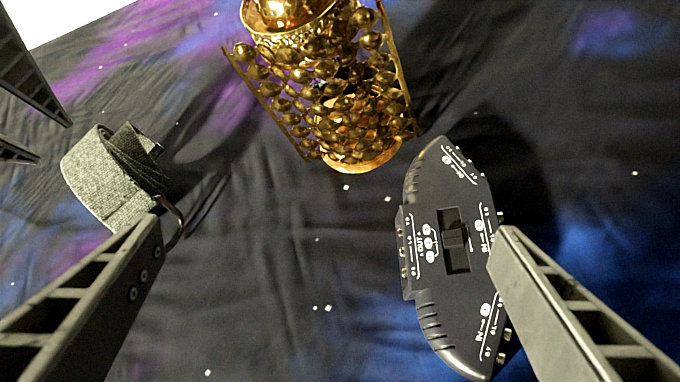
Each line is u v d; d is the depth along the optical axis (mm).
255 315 301
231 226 346
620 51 308
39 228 421
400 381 251
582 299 90
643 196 256
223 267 329
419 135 324
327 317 284
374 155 320
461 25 370
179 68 474
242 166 373
